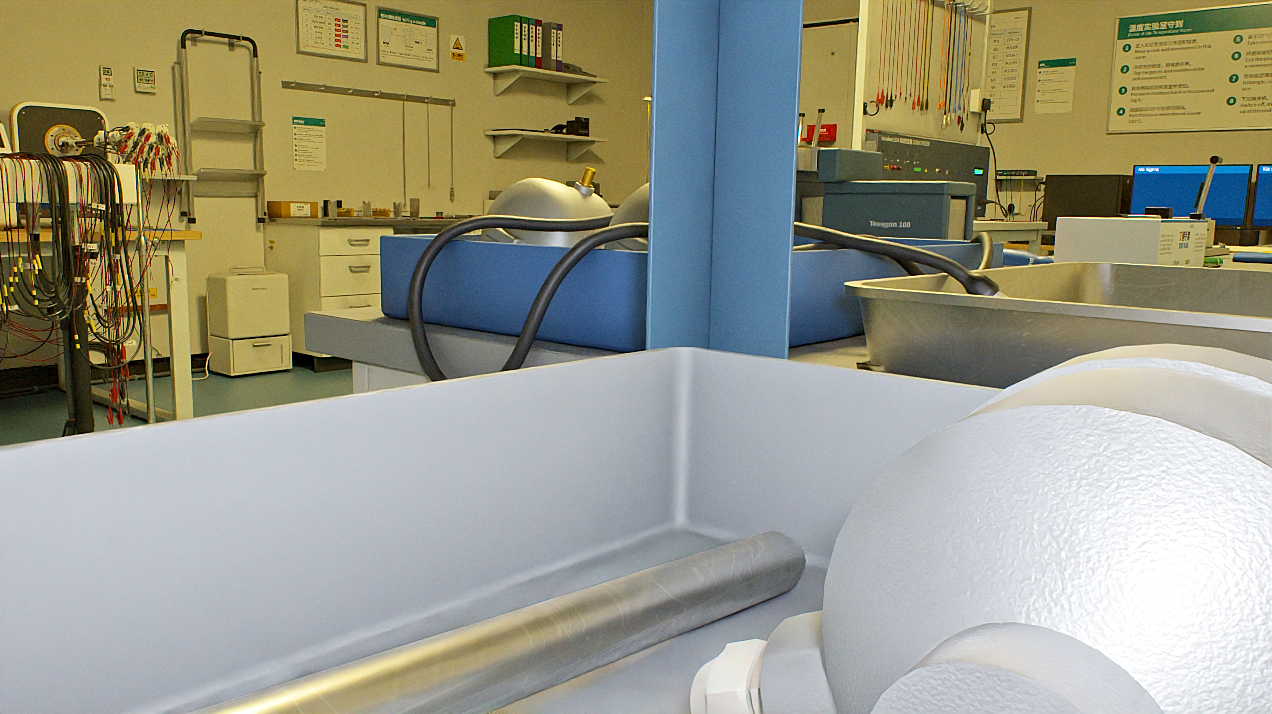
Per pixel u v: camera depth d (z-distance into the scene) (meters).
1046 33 5.694
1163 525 0.109
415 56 6.107
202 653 0.199
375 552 0.228
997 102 5.899
